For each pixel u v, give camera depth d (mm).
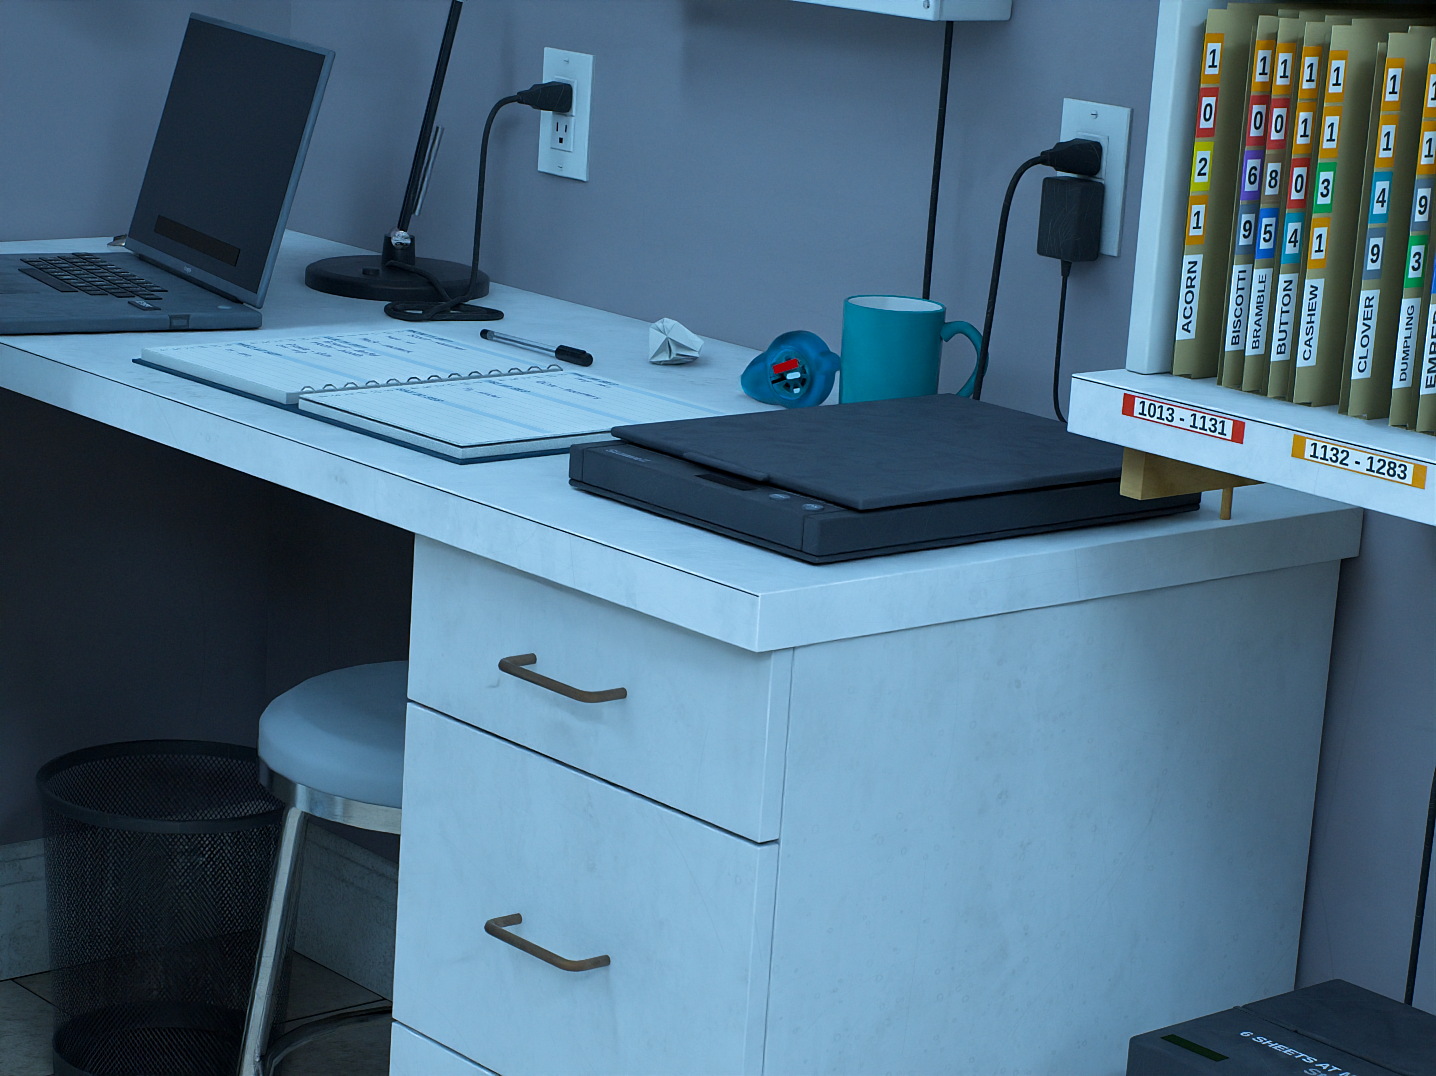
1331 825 2570
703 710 2213
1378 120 2101
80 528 3444
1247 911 2534
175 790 3588
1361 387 2110
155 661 3537
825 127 2907
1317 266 2126
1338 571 2519
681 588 2186
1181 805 2456
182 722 3576
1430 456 2018
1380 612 2516
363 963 3524
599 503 2352
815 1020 2253
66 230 3361
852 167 2887
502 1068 2416
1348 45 2100
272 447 2519
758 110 2967
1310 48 2109
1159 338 2226
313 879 3577
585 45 3134
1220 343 2235
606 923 2311
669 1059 2275
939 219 2816
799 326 2956
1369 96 2124
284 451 2508
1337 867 2570
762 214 2977
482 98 3256
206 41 3125
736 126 2991
